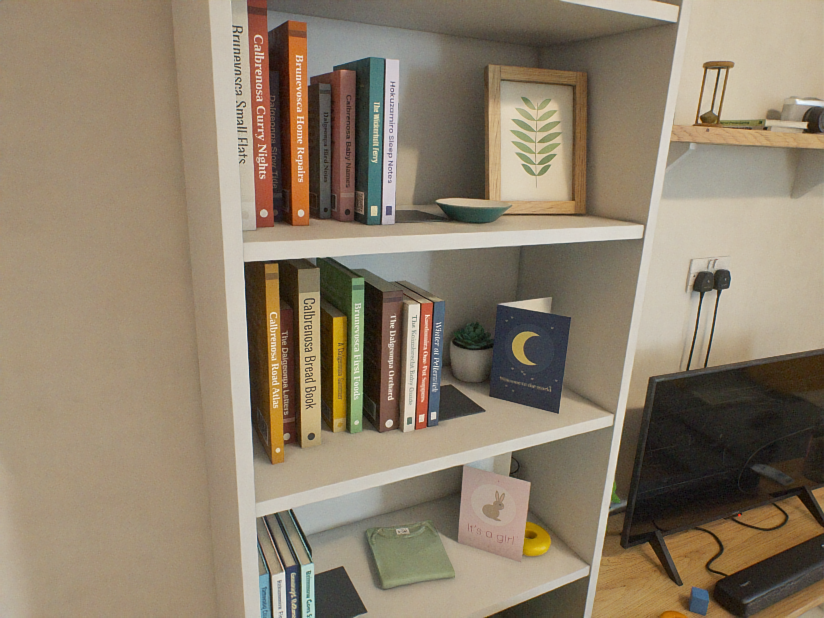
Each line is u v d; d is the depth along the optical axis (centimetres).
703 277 138.8
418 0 69.2
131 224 80.8
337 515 107.7
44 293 78.2
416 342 80.5
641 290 86.4
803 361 136.3
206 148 59.3
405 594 93.1
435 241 67.8
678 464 128.5
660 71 78.5
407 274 100.0
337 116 71.3
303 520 104.5
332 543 104.0
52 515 86.9
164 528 95.9
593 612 118.9
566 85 89.0
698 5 117.6
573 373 100.1
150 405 89.1
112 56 74.3
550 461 108.2
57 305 79.3
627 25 78.4
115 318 83.2
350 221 74.8
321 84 71.2
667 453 125.8
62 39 71.4
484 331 111.6
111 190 78.5
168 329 87.1
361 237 63.4
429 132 94.4
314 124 74.2
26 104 71.6
